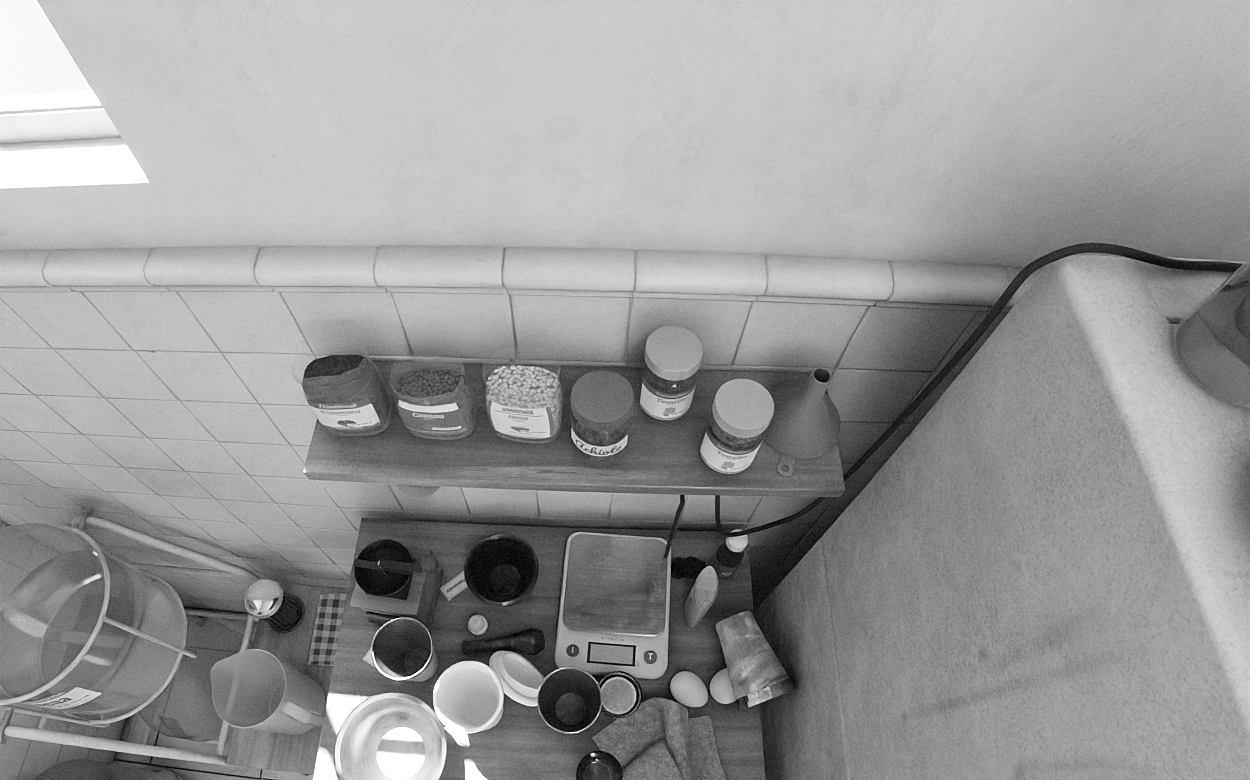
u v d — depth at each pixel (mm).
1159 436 309
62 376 772
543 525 1098
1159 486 298
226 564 1296
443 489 992
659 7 388
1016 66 400
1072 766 339
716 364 691
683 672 908
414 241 570
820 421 622
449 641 968
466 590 1010
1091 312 355
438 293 615
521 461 642
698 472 632
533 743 890
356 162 498
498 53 419
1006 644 412
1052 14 369
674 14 391
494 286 571
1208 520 284
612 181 506
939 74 410
